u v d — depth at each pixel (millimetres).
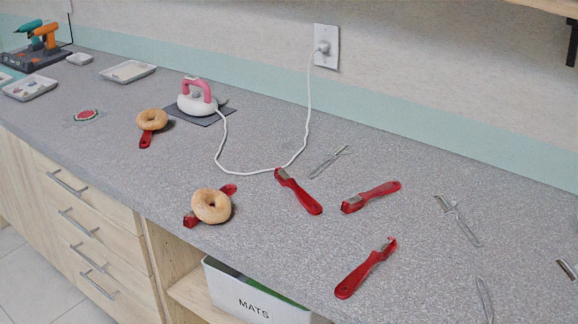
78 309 1954
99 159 1225
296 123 1363
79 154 1250
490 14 1005
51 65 1907
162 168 1180
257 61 1503
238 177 1139
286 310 1124
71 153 1257
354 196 1021
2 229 2407
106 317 1923
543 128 1041
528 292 798
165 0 1636
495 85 1074
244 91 1562
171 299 1396
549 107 1010
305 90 1438
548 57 963
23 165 1646
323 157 1207
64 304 1975
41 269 2159
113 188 1121
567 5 718
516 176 1116
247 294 1183
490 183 1094
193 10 1573
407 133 1288
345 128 1333
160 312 1405
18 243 2317
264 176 1140
